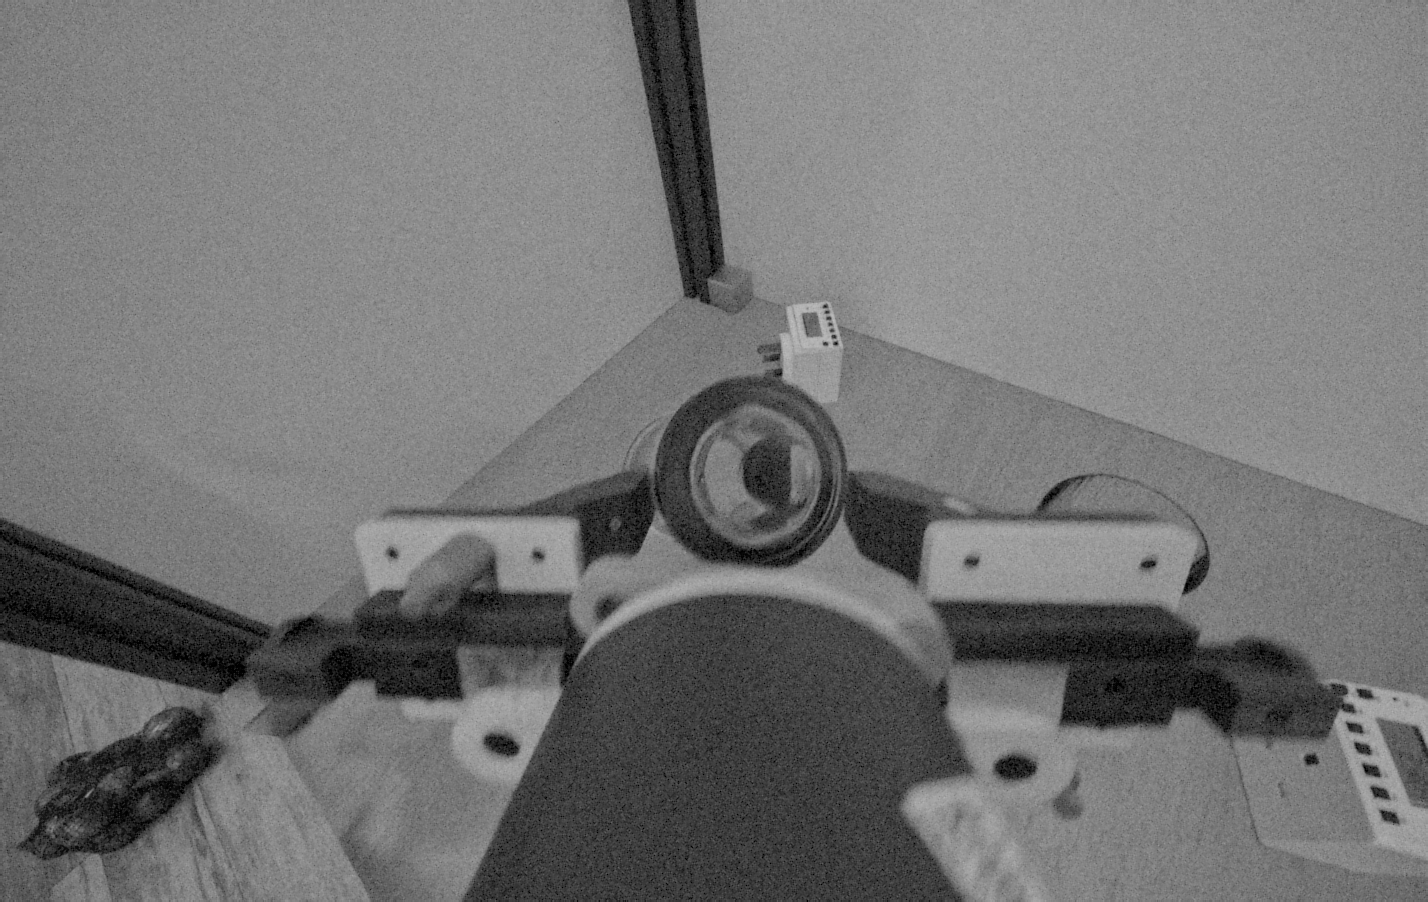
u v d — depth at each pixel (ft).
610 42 1.340
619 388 1.773
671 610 0.199
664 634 0.185
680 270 1.950
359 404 1.245
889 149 1.297
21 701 4.034
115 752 3.428
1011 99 1.075
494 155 1.236
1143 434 1.383
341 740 1.174
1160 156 0.994
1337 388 1.071
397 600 0.309
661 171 1.658
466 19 1.070
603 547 0.469
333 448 1.242
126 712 3.859
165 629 1.017
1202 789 0.920
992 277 1.359
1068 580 0.286
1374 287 0.937
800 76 1.309
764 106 1.424
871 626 0.202
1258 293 1.044
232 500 1.123
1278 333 1.069
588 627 0.251
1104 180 1.073
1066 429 1.425
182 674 1.079
